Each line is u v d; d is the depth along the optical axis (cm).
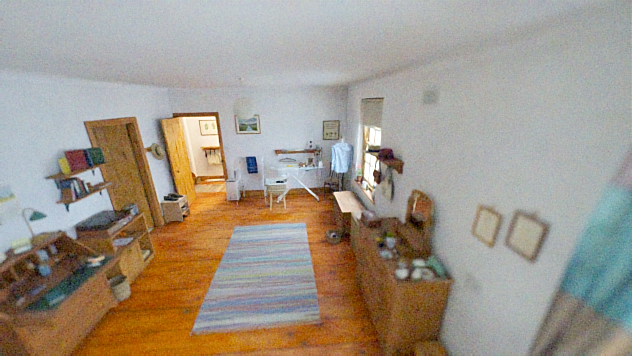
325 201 536.4
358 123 433.7
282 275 309.5
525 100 122.0
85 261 230.1
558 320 100.4
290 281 298.9
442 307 190.8
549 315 103.2
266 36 117.8
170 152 448.3
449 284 182.4
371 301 242.4
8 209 206.8
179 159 487.0
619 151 87.6
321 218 458.9
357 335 229.2
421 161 224.0
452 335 188.1
